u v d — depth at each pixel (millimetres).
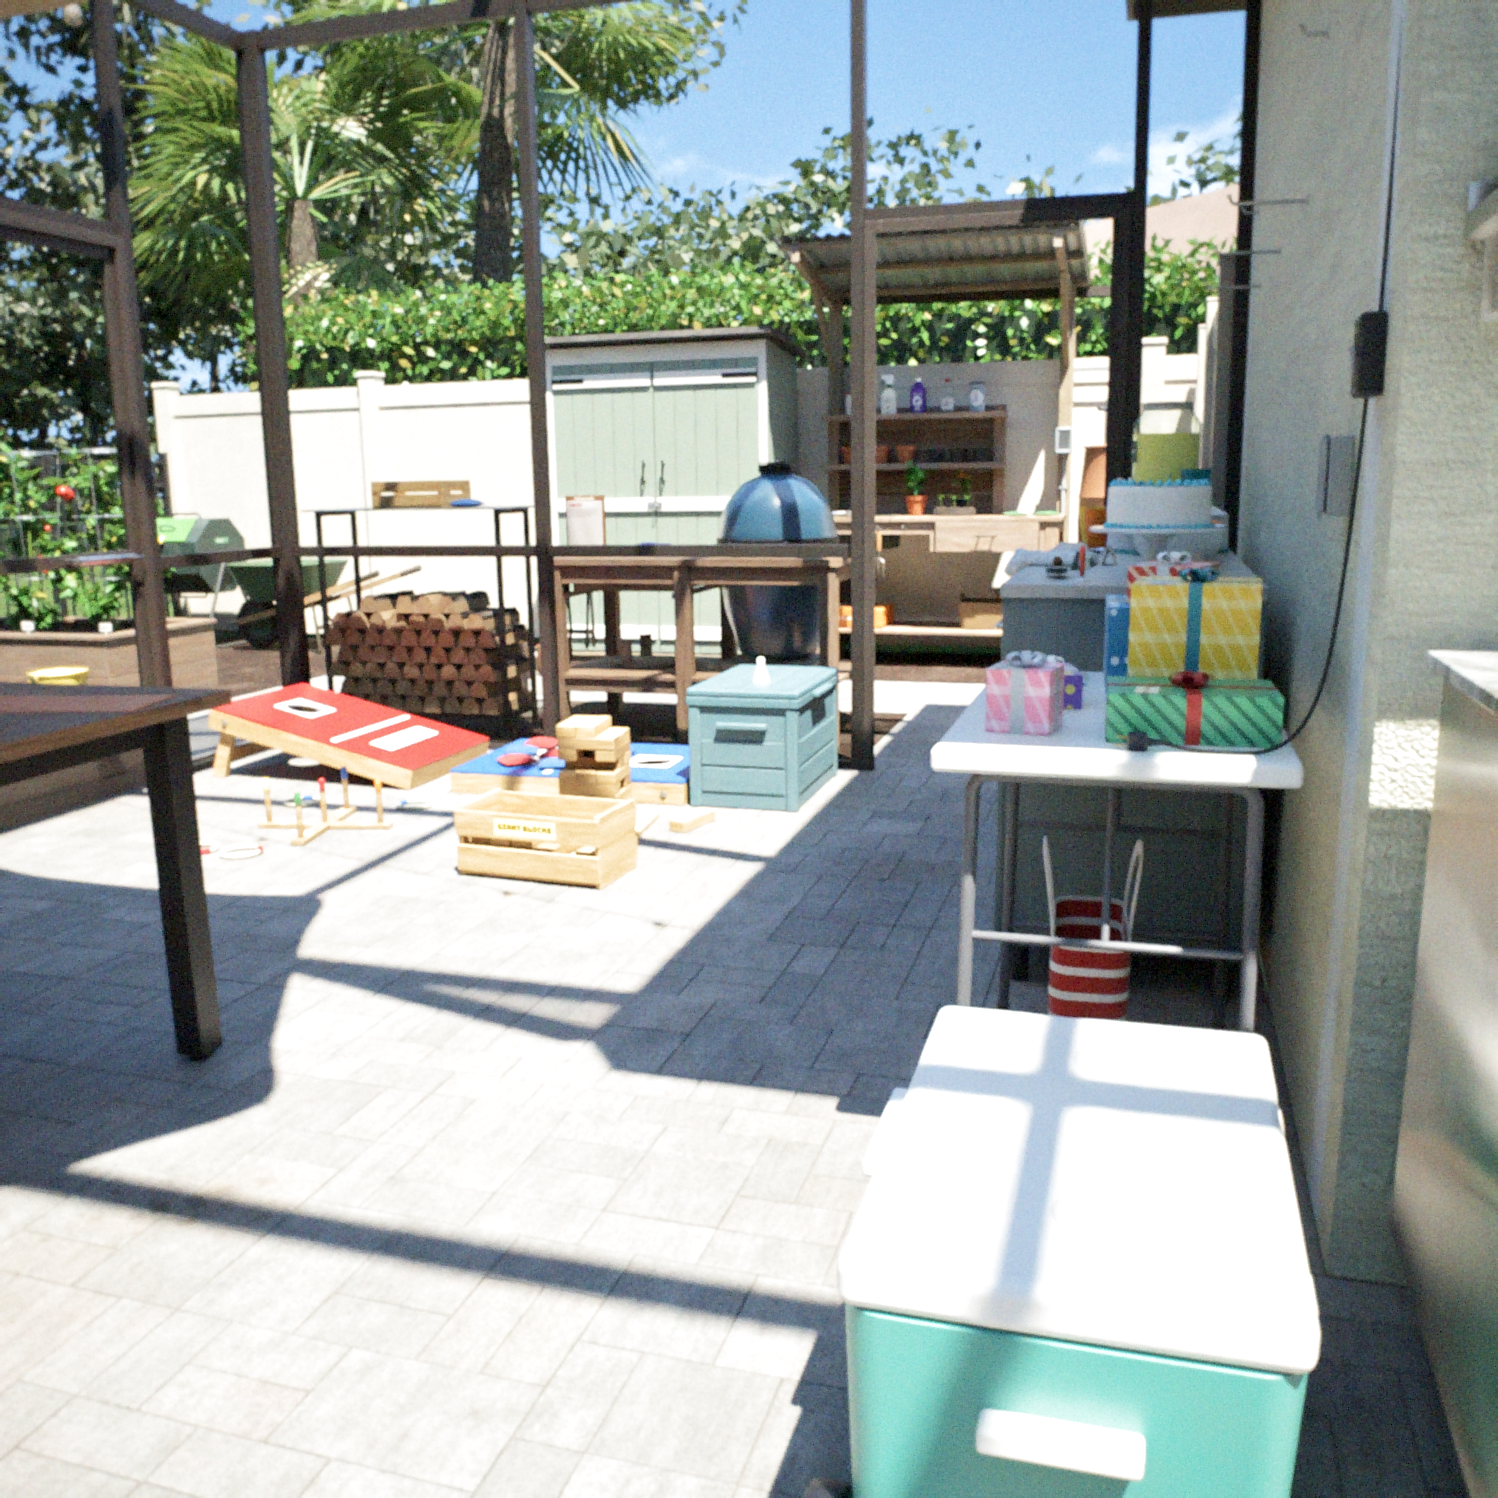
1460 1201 1381
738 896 3642
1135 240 4544
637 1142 2286
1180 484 2806
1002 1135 1367
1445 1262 1428
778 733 4511
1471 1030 1378
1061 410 7983
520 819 3749
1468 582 1637
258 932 3393
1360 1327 1745
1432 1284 1481
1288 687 2774
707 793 4629
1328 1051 1967
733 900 3610
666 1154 2244
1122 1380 1102
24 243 4388
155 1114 2401
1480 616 1640
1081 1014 2386
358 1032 2762
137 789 5039
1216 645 2088
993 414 7869
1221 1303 1079
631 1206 2082
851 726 5183
